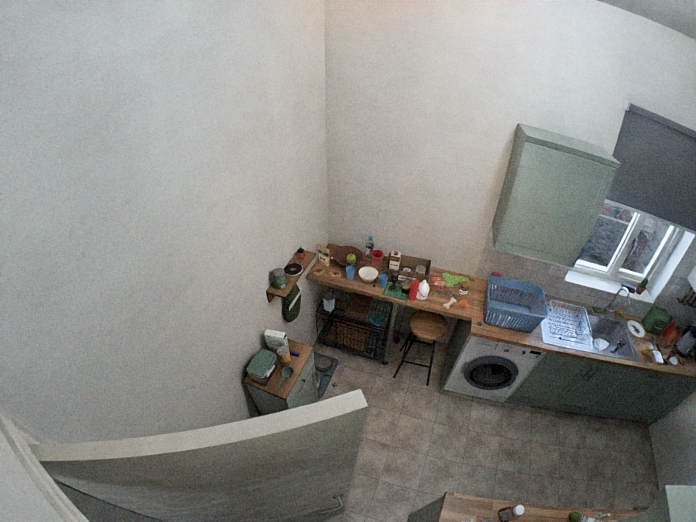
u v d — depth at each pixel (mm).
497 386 2211
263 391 1762
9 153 447
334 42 1762
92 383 786
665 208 1398
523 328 1906
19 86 416
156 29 719
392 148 2075
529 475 1810
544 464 1854
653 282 1828
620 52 1086
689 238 1417
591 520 867
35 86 454
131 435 962
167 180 980
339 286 2367
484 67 1528
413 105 1844
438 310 2140
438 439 2183
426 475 1950
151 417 1073
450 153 1937
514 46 1378
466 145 1862
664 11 689
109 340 851
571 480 1680
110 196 773
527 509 1019
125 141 772
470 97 1672
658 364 1489
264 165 1548
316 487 883
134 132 793
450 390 2519
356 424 580
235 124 1245
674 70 950
